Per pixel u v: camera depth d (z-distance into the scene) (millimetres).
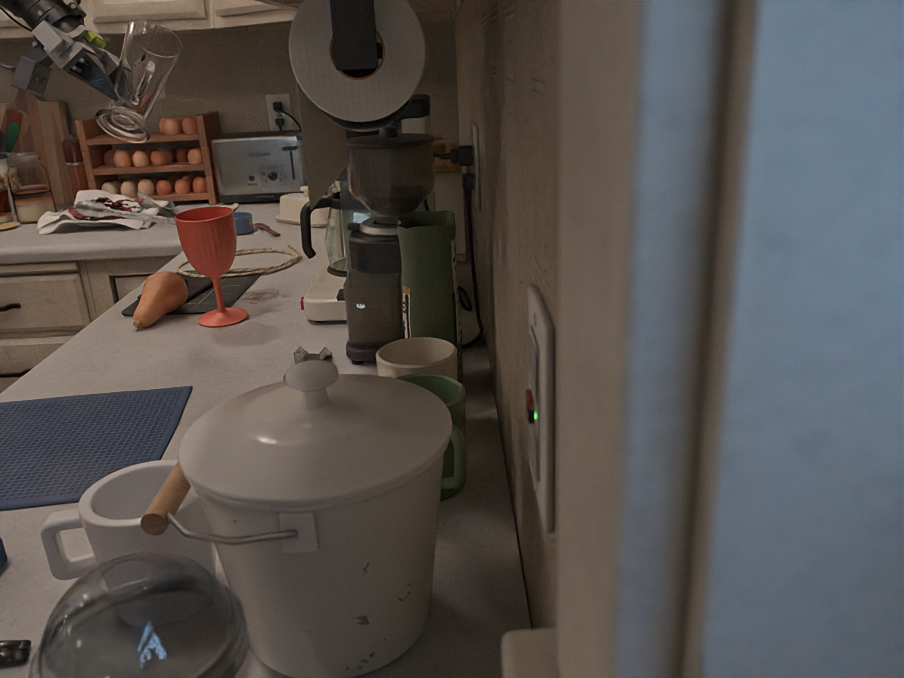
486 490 716
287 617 477
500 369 799
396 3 570
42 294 1841
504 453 798
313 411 493
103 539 524
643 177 131
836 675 160
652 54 124
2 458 811
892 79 118
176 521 474
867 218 126
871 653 158
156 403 925
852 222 126
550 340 357
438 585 591
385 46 581
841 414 138
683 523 156
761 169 123
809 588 152
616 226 140
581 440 191
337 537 448
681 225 134
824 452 141
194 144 2329
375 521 454
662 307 139
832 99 119
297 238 1748
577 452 198
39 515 709
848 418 139
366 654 498
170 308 1231
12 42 2219
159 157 2165
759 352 134
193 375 1010
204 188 2202
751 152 122
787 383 136
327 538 446
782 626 155
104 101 2280
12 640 542
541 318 369
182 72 2255
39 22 997
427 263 835
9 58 2234
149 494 597
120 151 2170
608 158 144
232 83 2269
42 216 1948
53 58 967
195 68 2252
